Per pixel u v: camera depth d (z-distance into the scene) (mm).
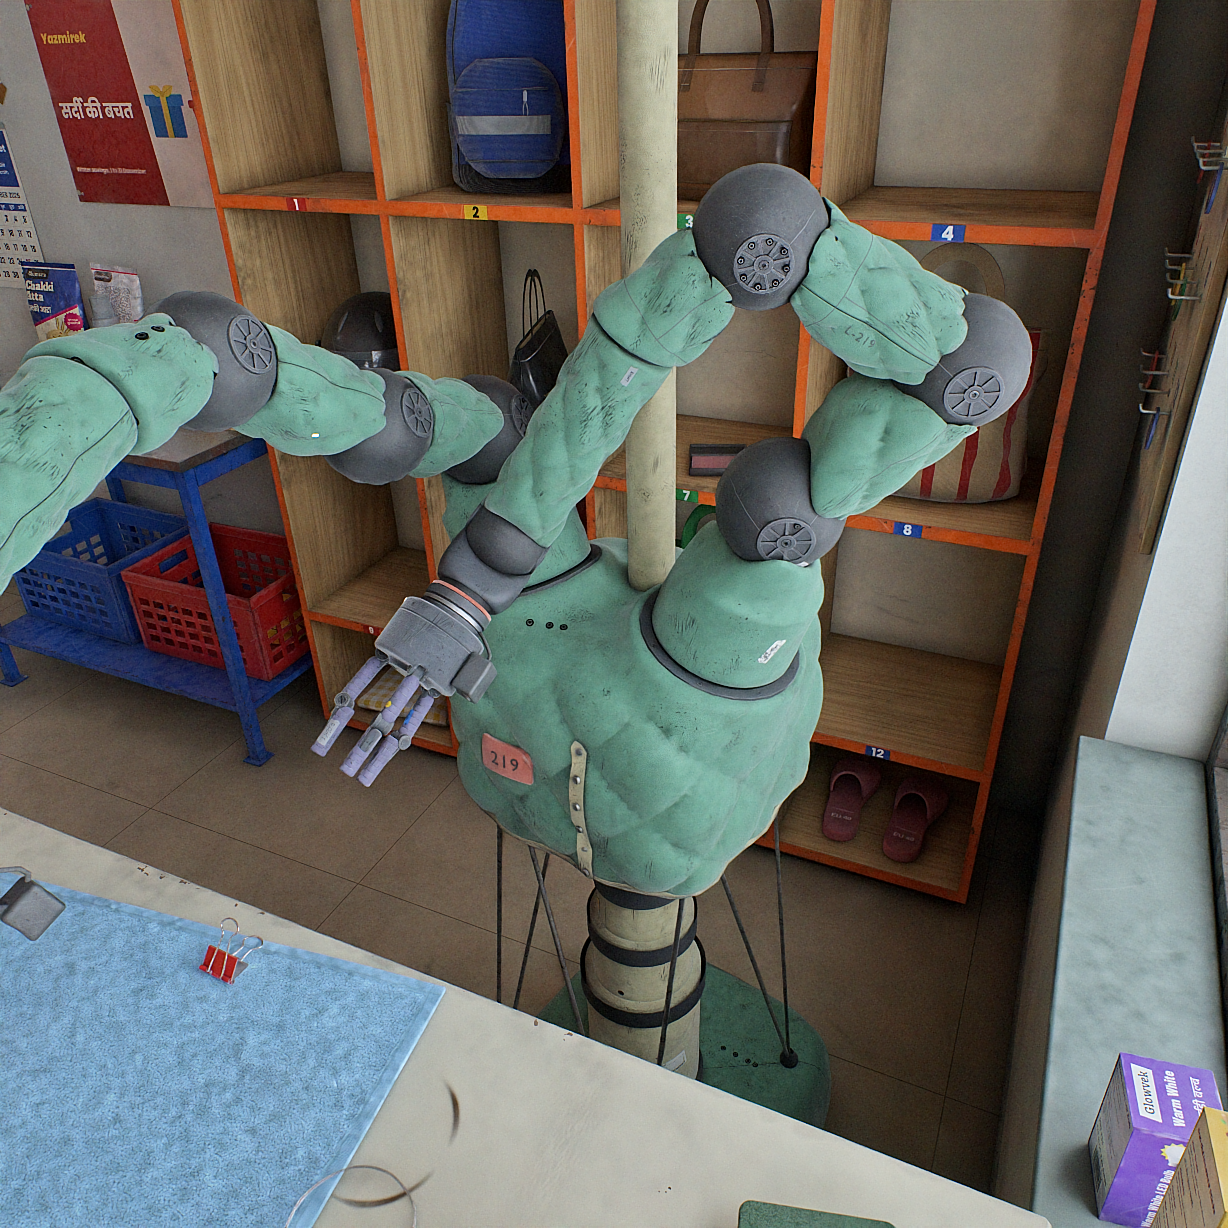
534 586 1052
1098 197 1551
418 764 2428
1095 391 1753
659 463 997
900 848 1997
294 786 2369
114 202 2502
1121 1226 722
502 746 1032
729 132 1555
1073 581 1929
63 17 2303
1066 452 1822
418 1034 745
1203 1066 831
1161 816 1093
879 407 772
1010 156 1635
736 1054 1511
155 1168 661
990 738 1737
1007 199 1559
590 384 773
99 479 603
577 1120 686
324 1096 702
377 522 2537
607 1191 644
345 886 2083
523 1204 638
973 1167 1533
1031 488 1721
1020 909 1978
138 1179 655
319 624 2405
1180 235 1593
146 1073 723
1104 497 1831
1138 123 1547
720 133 1562
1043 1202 739
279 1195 643
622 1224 625
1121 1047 848
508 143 1694
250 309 2016
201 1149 671
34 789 2387
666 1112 690
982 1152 1553
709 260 702
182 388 655
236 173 1919
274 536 2653
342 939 1959
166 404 645
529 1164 660
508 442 1024
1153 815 1095
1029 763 2158
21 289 2811
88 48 2314
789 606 881
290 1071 721
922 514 1641
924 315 721
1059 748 2036
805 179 698
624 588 1075
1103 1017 874
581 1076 715
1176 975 911
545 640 1005
